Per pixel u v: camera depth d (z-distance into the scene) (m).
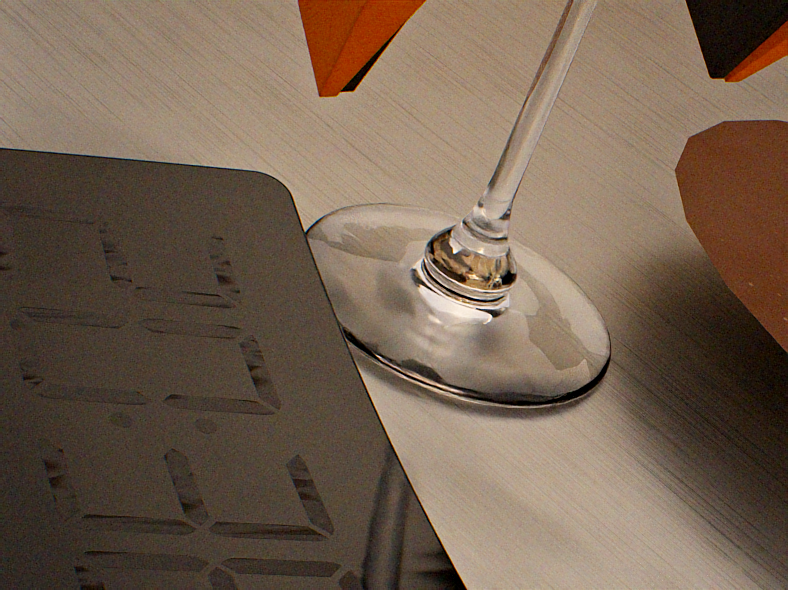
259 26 0.504
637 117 0.551
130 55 0.462
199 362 0.319
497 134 0.506
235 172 0.364
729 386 0.445
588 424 0.409
